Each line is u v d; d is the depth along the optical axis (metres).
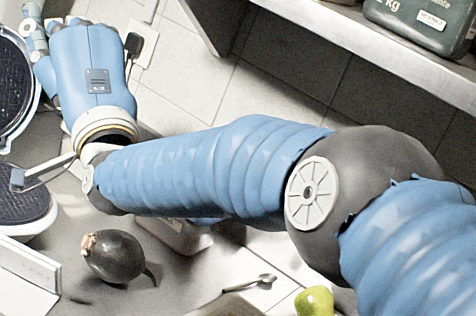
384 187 0.353
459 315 0.275
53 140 1.305
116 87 0.823
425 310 0.292
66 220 1.060
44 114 1.402
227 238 1.214
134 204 0.647
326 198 0.364
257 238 1.191
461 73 0.650
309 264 0.393
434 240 0.310
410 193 0.334
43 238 0.987
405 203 0.331
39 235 0.990
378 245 0.329
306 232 0.373
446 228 0.313
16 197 0.961
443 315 0.278
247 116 0.506
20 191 0.733
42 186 1.019
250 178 0.444
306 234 0.374
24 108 1.073
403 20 0.717
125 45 1.269
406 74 0.670
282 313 1.052
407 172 0.359
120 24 1.312
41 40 0.857
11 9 1.187
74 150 0.783
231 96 1.193
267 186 0.426
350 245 0.338
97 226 1.081
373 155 0.363
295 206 0.385
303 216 0.377
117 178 0.657
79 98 0.795
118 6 1.309
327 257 0.368
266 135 0.465
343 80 1.070
